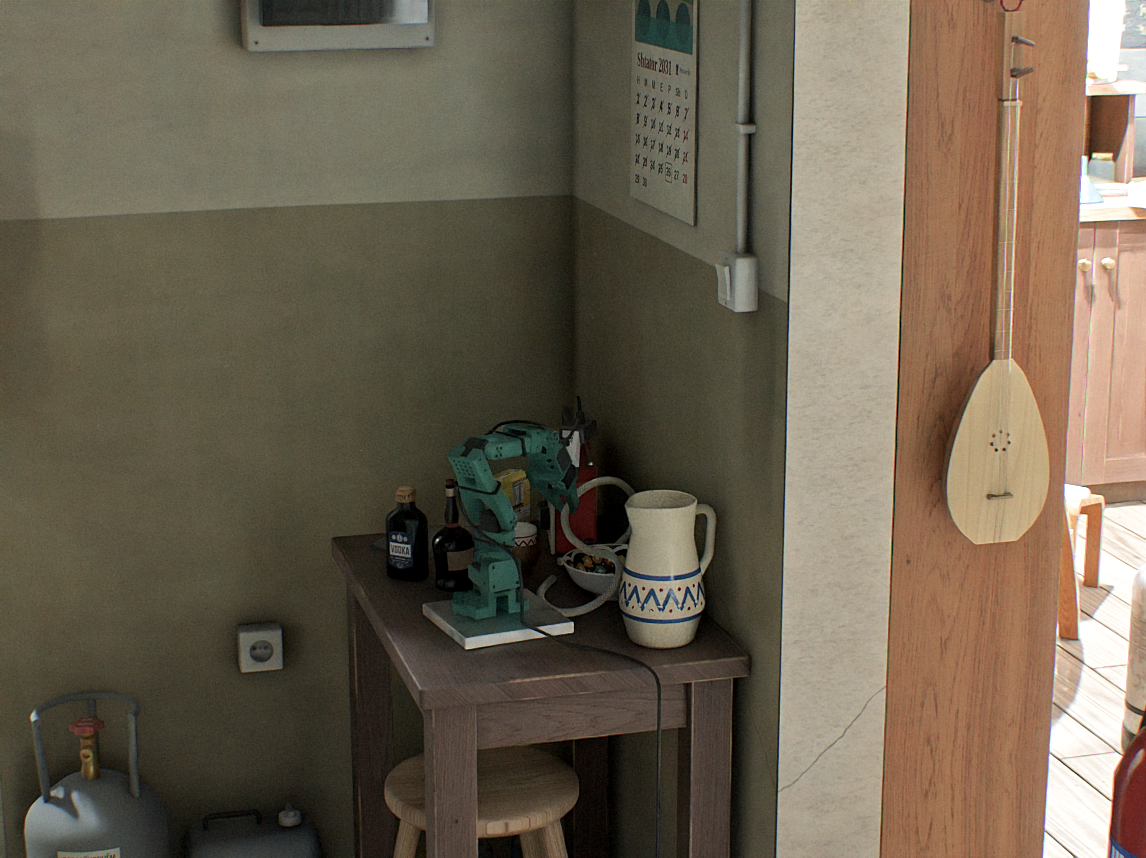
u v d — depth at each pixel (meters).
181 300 3.547
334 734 3.798
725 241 2.954
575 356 3.737
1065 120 2.916
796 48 2.673
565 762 3.351
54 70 3.408
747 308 2.851
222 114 3.494
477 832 2.943
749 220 2.860
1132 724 4.473
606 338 3.548
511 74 3.606
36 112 3.416
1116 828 1.680
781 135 2.730
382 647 3.486
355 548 3.442
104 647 3.649
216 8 3.452
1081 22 2.889
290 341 3.612
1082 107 2.918
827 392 2.793
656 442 3.322
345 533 3.717
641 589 2.969
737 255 2.851
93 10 3.402
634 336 3.396
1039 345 2.986
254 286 3.574
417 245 3.632
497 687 2.878
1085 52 2.900
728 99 2.905
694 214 3.062
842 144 2.719
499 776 3.306
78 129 3.439
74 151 3.445
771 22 2.737
